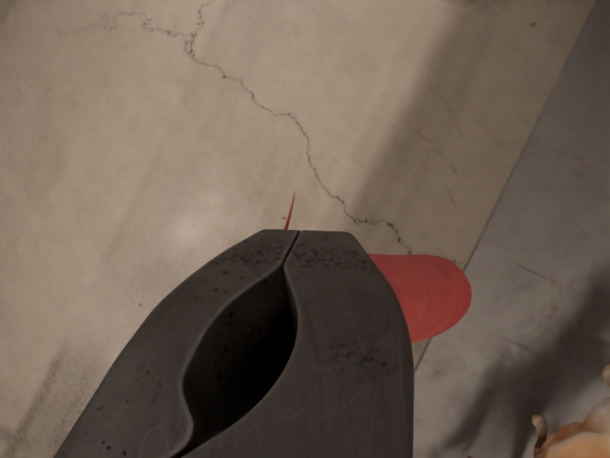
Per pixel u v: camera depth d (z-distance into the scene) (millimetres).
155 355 103
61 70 1610
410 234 1264
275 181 1372
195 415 103
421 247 1251
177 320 111
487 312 441
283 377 95
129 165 1485
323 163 1352
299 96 1406
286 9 1470
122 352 105
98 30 1609
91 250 1457
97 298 1423
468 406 430
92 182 1502
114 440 88
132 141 1499
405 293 263
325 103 1384
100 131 1531
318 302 114
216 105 1459
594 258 430
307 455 82
